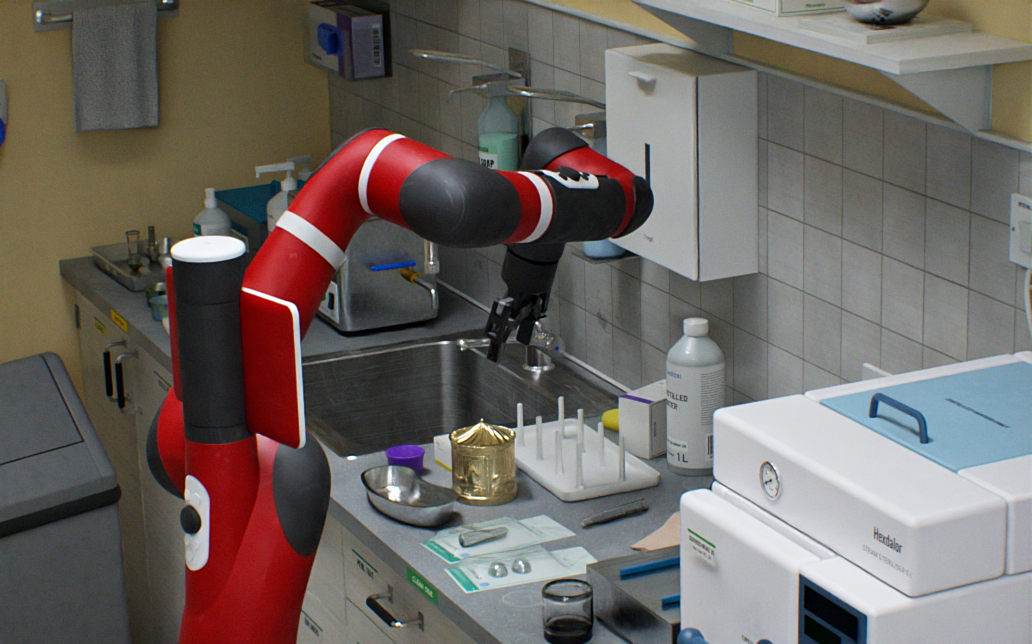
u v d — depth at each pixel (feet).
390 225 14.104
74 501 14.269
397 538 11.079
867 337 10.760
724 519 8.498
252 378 8.708
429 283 13.889
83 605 14.462
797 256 11.224
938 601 7.737
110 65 15.842
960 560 7.734
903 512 7.689
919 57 9.129
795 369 11.387
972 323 9.986
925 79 9.551
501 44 13.939
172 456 9.282
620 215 10.315
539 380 13.279
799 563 8.082
